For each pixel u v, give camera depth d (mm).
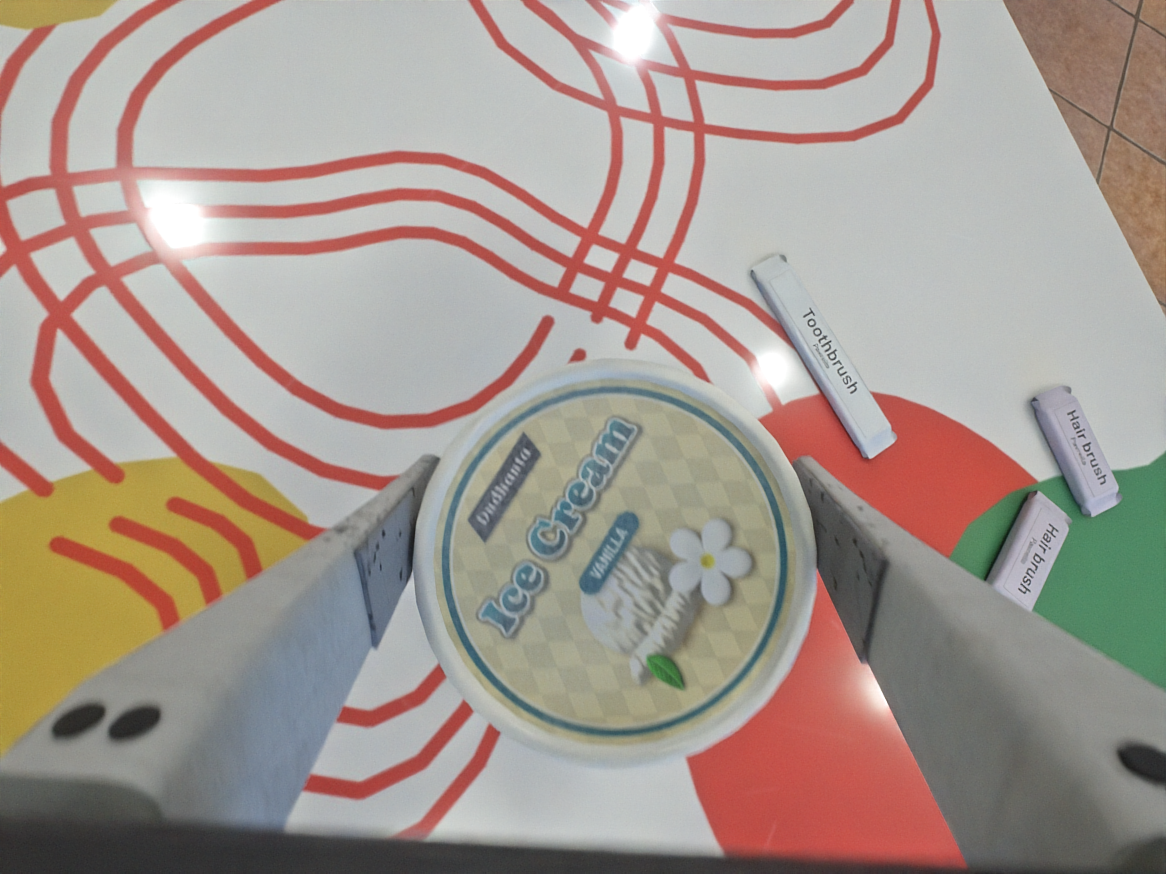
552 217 470
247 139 431
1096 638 505
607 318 464
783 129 534
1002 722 65
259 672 72
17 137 399
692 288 485
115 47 423
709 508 121
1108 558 522
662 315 475
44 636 352
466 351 436
